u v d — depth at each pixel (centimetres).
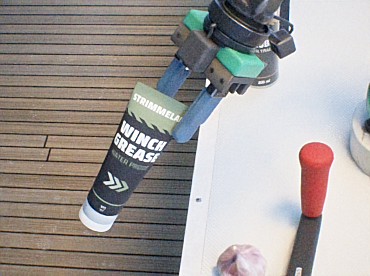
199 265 106.3
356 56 130.9
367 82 126.7
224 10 73.8
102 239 217.4
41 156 239.1
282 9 139.6
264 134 120.8
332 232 108.1
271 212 111.1
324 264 104.8
